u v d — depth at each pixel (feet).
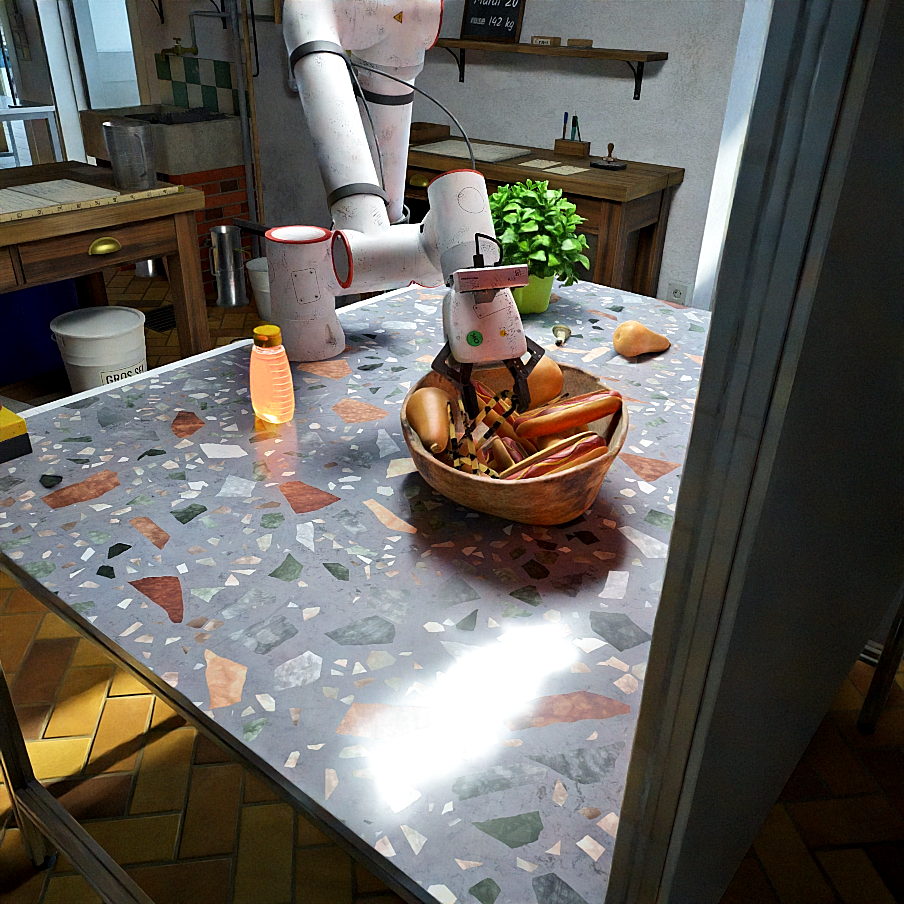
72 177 8.914
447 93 11.721
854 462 1.559
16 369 10.179
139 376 4.759
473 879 2.110
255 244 14.863
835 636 2.188
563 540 3.425
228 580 3.135
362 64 4.277
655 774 1.461
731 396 1.114
